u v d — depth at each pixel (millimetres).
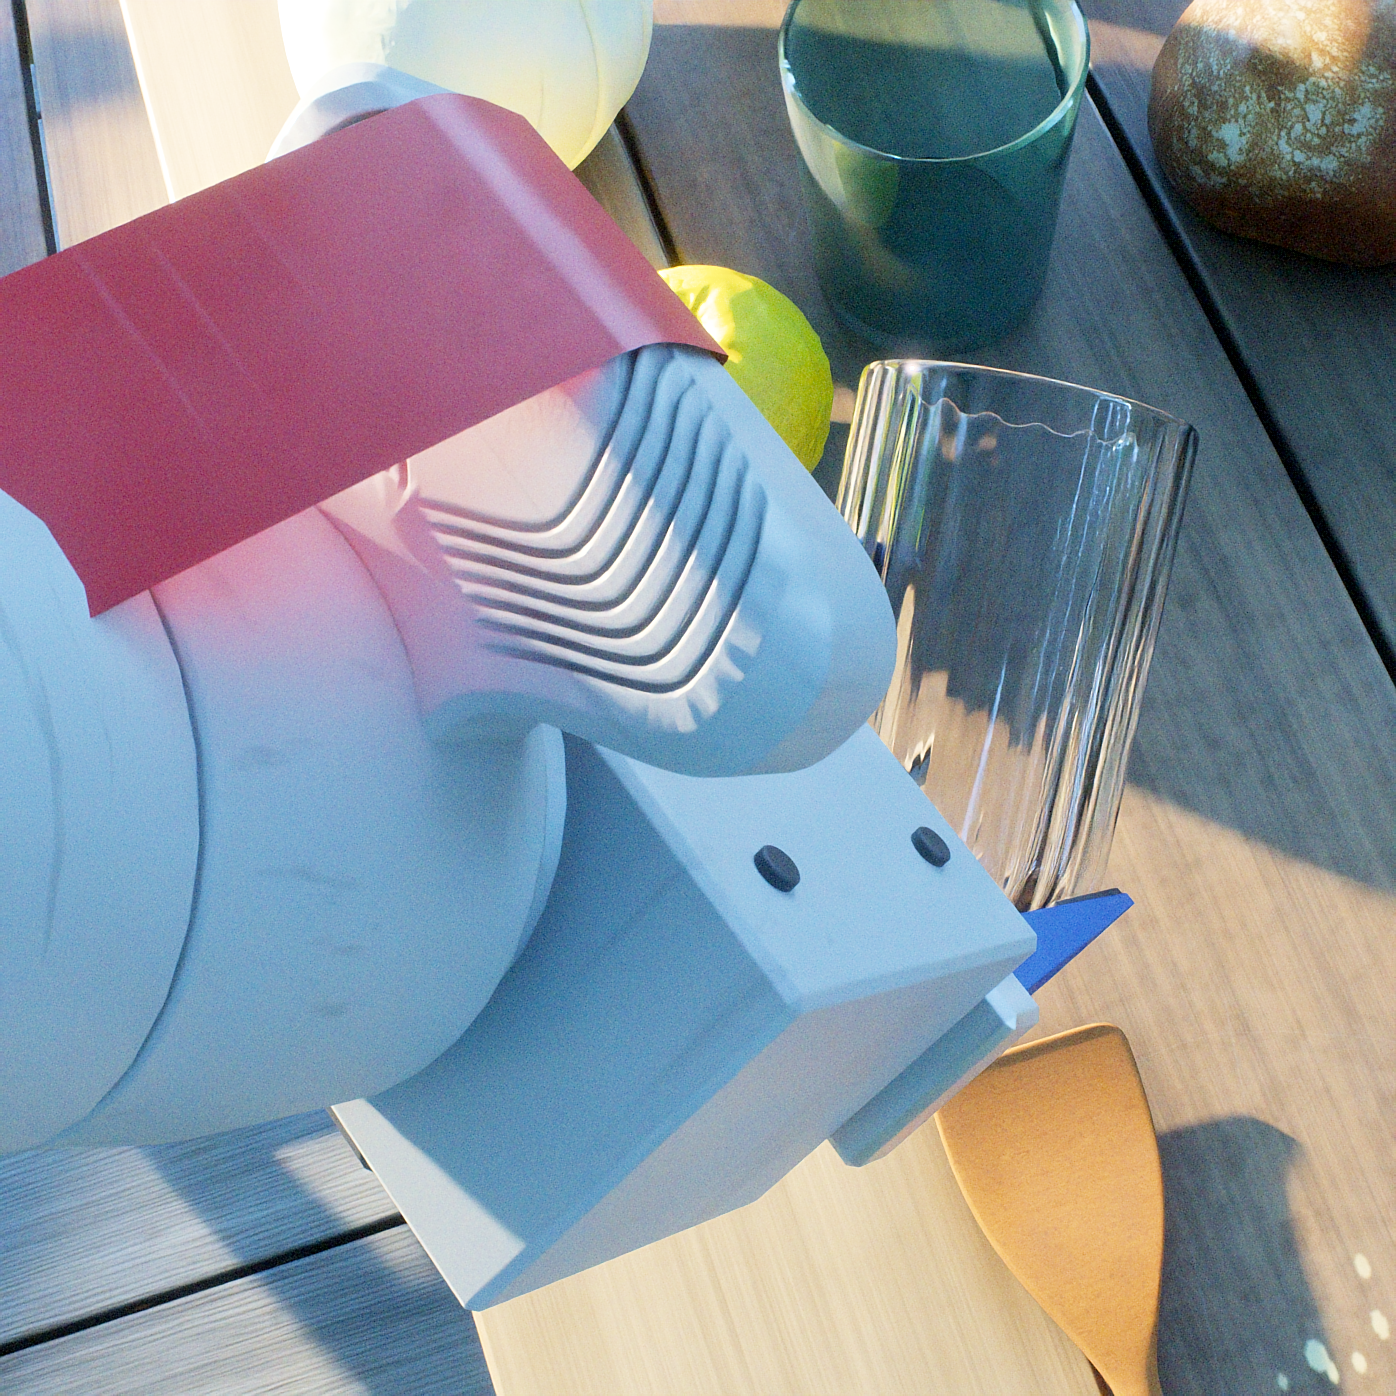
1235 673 559
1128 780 549
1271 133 574
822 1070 278
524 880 241
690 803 259
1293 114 569
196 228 215
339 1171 1279
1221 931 532
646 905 252
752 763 212
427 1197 268
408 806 221
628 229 627
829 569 211
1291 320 599
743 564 207
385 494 228
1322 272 605
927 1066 321
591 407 214
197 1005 205
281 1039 218
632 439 213
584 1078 256
